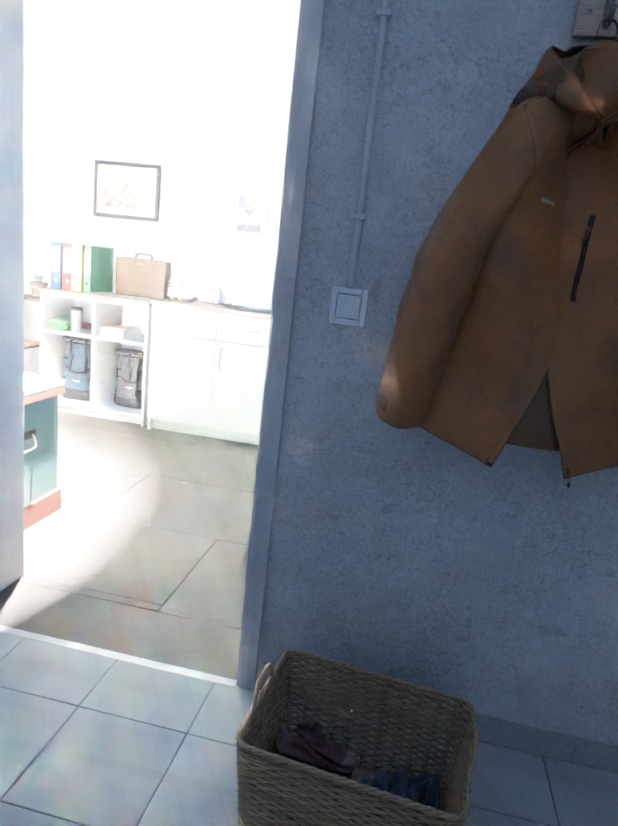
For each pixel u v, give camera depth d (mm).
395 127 1345
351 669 1453
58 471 3196
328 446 1531
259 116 4000
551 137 1138
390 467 1510
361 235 1408
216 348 3896
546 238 1215
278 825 1211
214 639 1926
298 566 1617
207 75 3785
